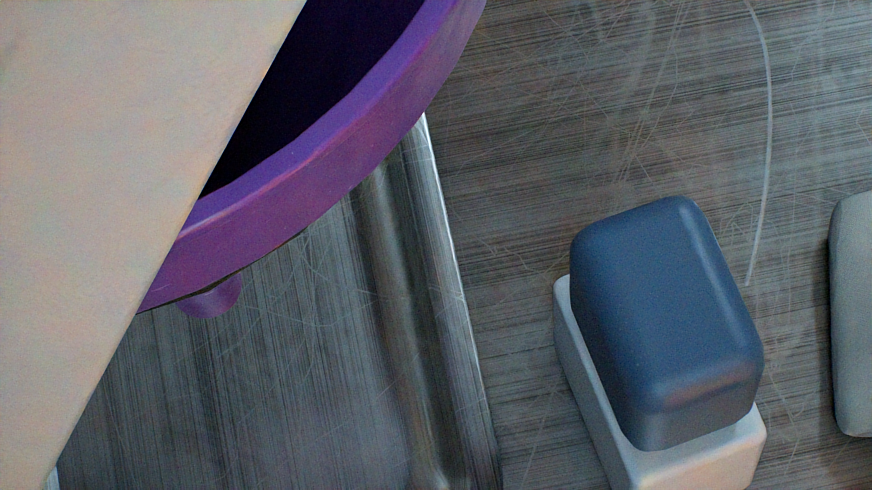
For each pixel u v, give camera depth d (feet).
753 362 1.270
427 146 1.563
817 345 1.557
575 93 1.653
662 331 1.275
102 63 0.477
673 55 1.662
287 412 1.547
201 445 1.541
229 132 0.526
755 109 1.638
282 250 1.600
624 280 1.290
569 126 1.642
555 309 1.457
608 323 1.287
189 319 1.582
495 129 1.645
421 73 0.839
